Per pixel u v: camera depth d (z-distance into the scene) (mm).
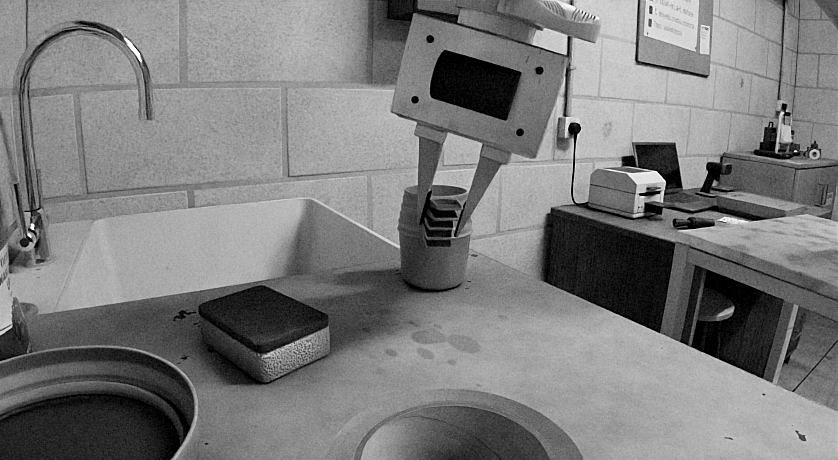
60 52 813
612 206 1518
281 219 1103
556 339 389
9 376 249
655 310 1309
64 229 803
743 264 542
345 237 946
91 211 914
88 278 697
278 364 318
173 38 929
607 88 1676
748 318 1756
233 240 1050
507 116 368
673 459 244
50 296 513
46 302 496
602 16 1590
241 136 1056
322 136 1159
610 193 1519
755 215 1498
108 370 281
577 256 1548
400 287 494
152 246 956
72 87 842
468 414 228
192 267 1009
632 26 1687
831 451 231
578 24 323
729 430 264
